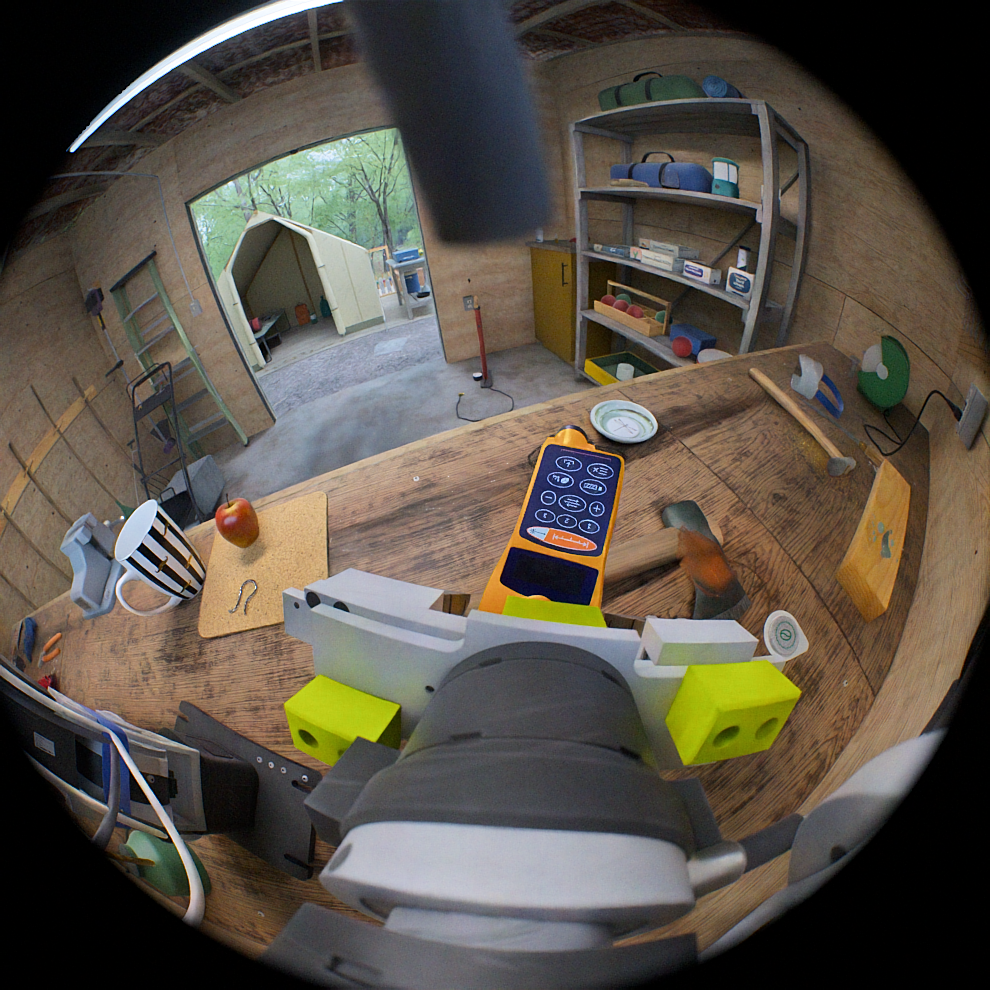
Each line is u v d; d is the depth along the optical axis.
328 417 2.316
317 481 0.434
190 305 1.430
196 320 1.555
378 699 0.080
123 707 0.171
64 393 0.782
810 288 0.687
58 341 0.626
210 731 0.182
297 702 0.069
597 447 0.414
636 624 0.116
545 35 0.529
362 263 3.221
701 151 0.730
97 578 0.283
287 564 0.333
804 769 0.097
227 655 0.255
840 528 0.252
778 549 0.264
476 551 0.328
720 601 0.236
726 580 0.245
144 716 0.175
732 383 0.502
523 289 2.392
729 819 0.100
